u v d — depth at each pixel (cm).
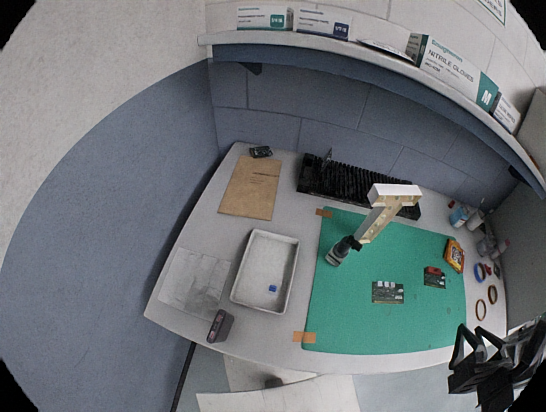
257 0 34.5
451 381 7.8
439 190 68.6
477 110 20.0
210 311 39.8
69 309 20.1
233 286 41.8
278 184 65.1
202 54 48.9
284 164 71.5
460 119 24.9
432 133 51.7
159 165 48.5
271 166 69.9
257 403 32.1
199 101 58.5
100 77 20.7
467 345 27.9
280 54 28.6
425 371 76.6
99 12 10.9
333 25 25.3
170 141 50.5
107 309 32.3
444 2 14.9
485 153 44.7
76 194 23.5
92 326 25.9
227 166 69.5
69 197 21.9
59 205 19.6
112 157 31.2
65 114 16.5
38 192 14.5
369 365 31.8
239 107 66.8
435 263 47.8
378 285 43.7
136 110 33.9
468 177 56.7
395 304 41.0
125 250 40.0
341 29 25.5
